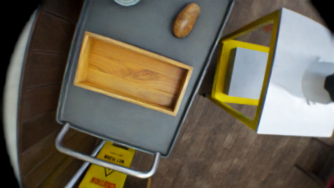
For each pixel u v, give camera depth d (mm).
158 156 514
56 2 326
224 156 1485
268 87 501
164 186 1529
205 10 424
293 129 554
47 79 422
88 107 476
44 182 569
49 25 343
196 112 1338
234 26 1166
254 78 967
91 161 433
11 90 291
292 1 1134
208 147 1443
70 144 748
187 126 1368
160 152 536
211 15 429
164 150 537
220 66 1030
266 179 1619
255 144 1476
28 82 346
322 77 428
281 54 472
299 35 458
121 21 416
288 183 1676
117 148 1276
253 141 1465
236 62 931
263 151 1508
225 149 1463
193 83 480
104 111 483
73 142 779
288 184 1681
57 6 337
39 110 430
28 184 443
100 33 420
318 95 459
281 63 480
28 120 390
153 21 423
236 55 919
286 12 435
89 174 985
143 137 518
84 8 382
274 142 1491
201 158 1470
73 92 459
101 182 975
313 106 535
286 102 520
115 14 409
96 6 398
